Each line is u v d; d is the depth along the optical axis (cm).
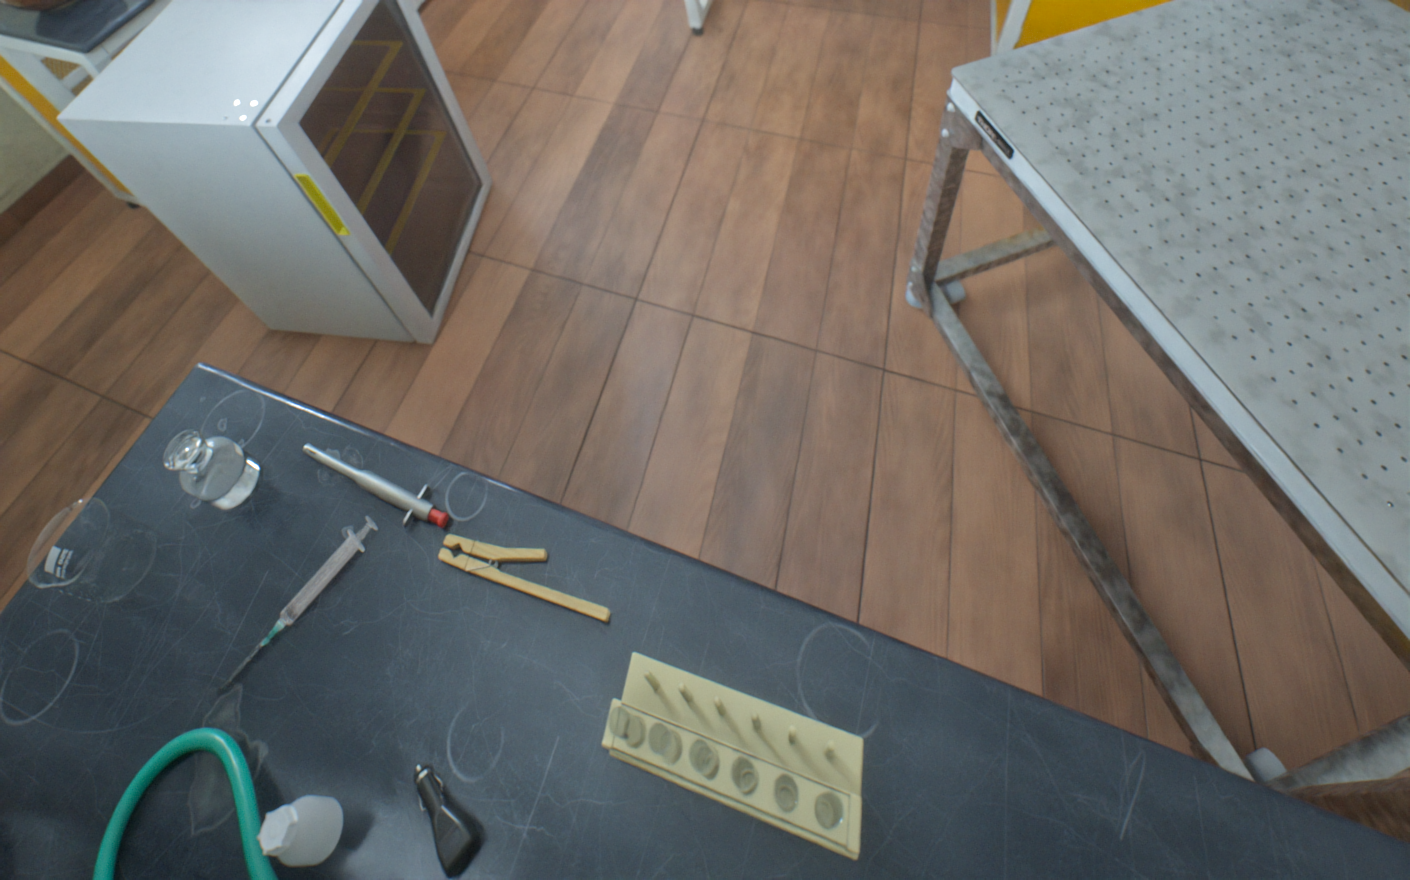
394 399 166.7
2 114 210.7
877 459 146.2
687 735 57.9
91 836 62.4
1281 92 109.6
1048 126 109.8
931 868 55.7
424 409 164.2
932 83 220.9
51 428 170.9
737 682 65.1
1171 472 138.8
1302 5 122.8
